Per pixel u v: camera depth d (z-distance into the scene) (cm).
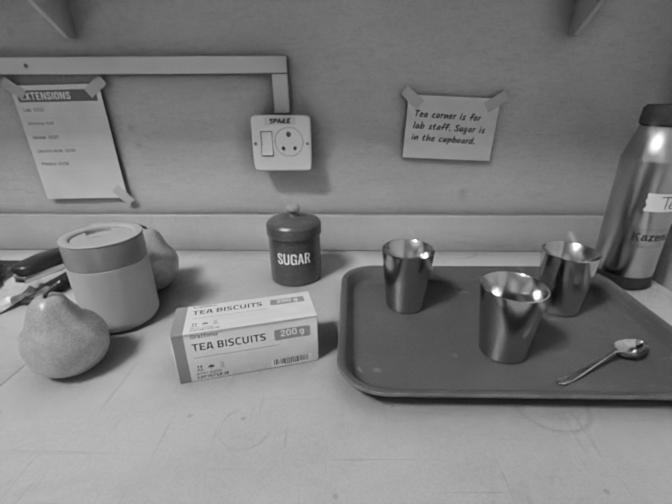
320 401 37.4
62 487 29.5
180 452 32.3
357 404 37.0
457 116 62.6
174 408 36.7
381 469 30.7
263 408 36.6
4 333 48.2
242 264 66.5
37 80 62.7
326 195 69.3
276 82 60.3
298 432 34.1
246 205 70.4
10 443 33.2
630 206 53.7
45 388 39.3
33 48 60.8
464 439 33.3
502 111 63.0
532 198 68.7
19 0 58.2
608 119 63.1
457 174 67.3
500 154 65.7
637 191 52.6
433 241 70.6
